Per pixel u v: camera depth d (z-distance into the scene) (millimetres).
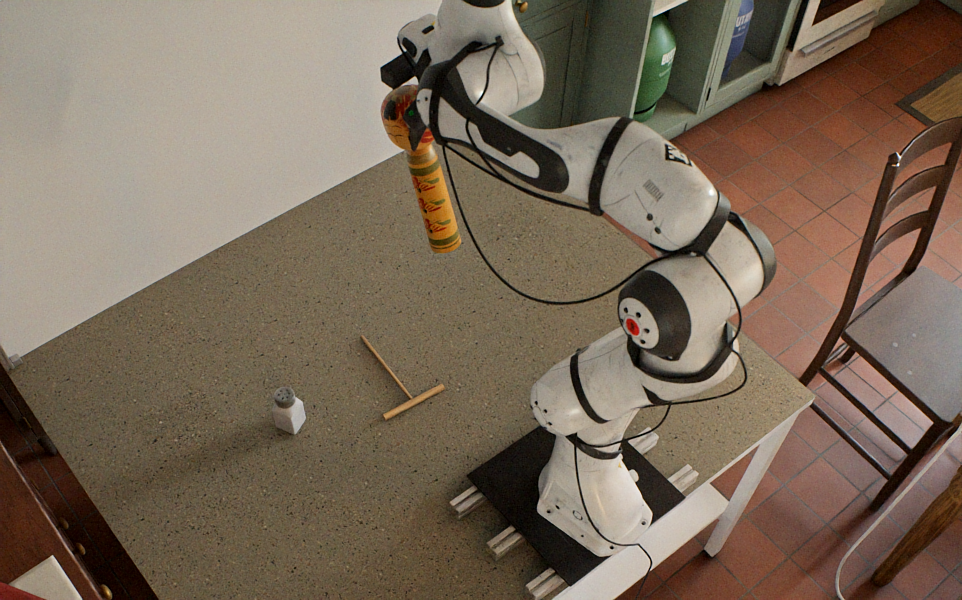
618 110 3016
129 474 1788
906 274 2468
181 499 1762
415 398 1860
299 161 2045
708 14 2945
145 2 1539
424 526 1737
